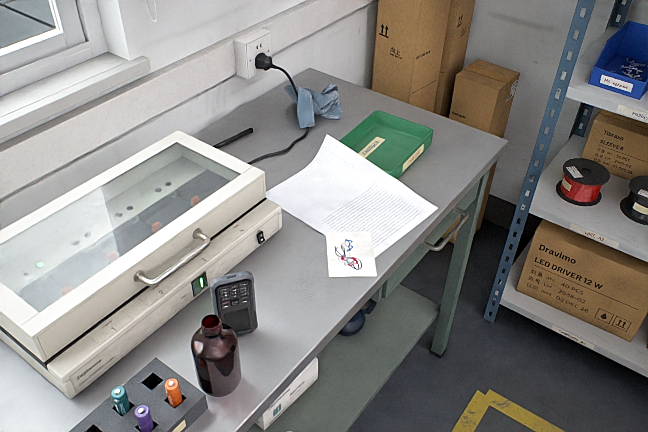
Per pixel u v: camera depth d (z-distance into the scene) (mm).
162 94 1223
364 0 1699
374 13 1821
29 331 784
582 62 1510
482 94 1851
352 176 1243
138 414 752
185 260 922
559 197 1674
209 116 1404
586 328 1807
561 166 1788
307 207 1176
